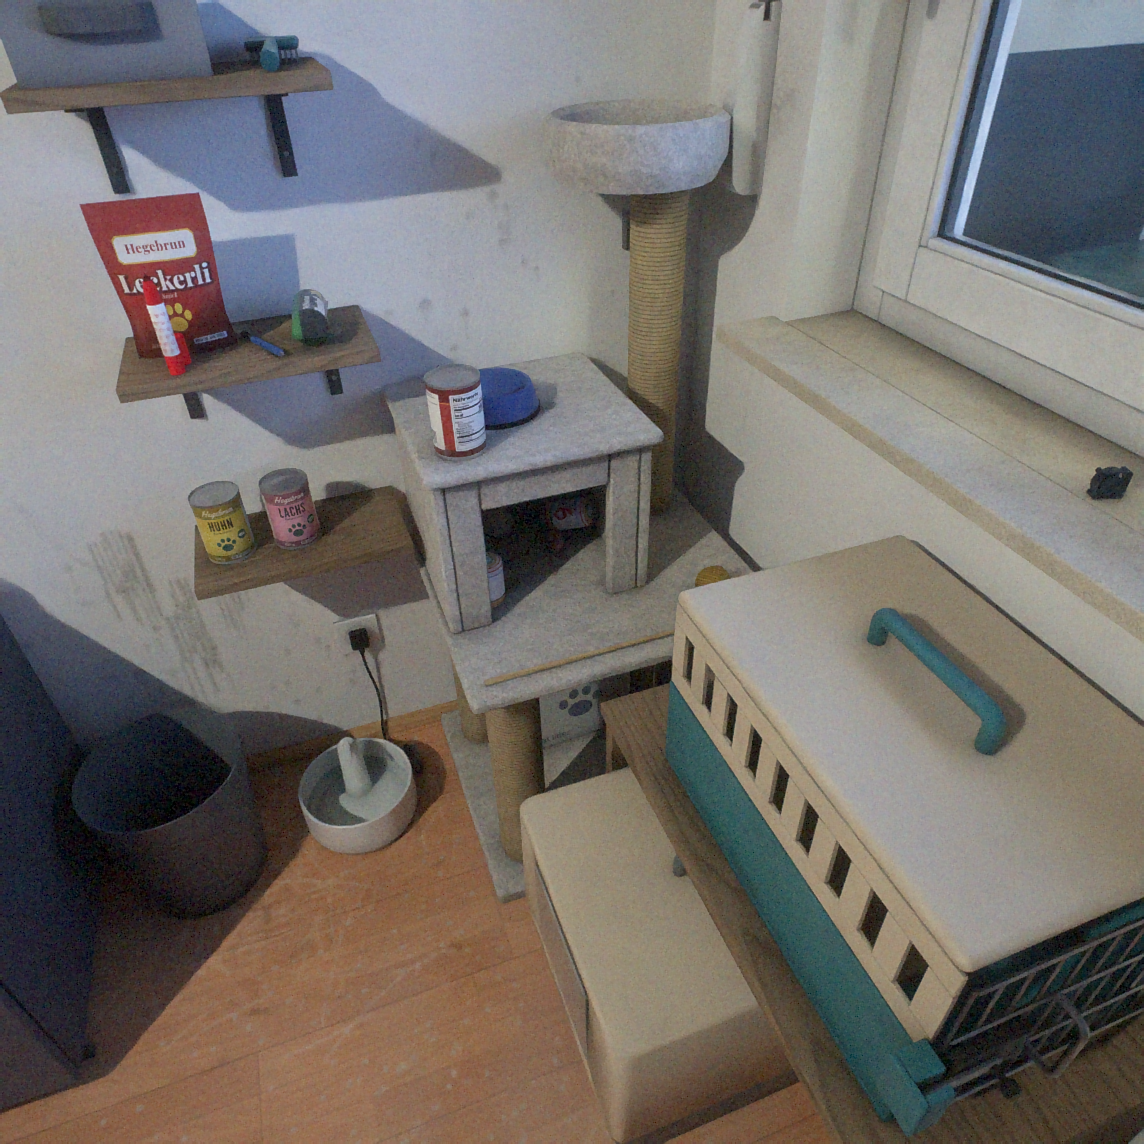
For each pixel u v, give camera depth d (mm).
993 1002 632
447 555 1191
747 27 1082
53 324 1148
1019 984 859
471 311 1345
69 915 1316
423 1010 1334
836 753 749
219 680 1588
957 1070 658
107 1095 1246
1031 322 942
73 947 1303
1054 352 923
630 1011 959
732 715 1120
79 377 1198
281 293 1228
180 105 1057
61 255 1105
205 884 1415
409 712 1812
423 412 1250
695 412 1583
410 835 1603
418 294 1299
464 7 1103
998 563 940
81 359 1186
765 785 847
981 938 606
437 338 1351
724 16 1197
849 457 1157
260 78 907
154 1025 1327
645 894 1079
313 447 1384
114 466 1288
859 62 1049
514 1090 1235
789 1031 840
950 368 1075
